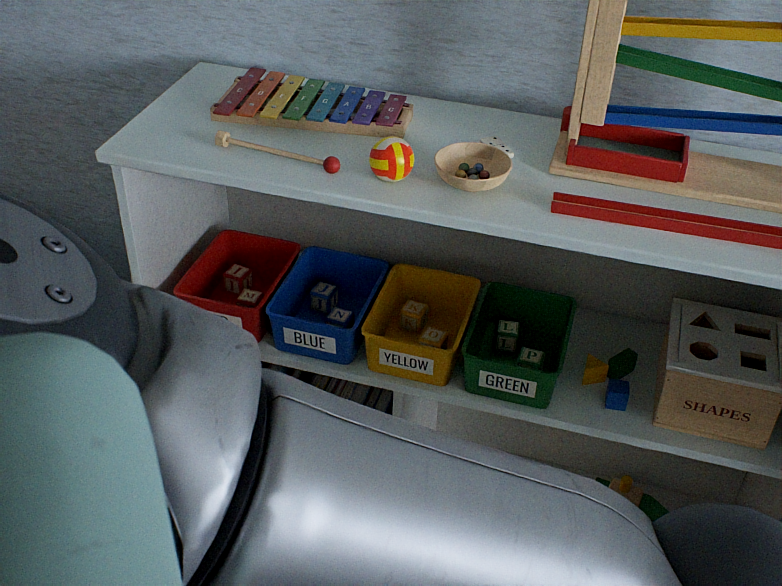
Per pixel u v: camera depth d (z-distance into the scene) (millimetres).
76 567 136
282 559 295
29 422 158
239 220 1774
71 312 268
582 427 1427
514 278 1670
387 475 318
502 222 1216
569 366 1534
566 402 1465
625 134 1359
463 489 332
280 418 306
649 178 1294
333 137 1389
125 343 282
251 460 297
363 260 1620
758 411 1354
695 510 420
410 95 1514
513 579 331
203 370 285
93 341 268
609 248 1184
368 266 1624
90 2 1606
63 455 154
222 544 290
